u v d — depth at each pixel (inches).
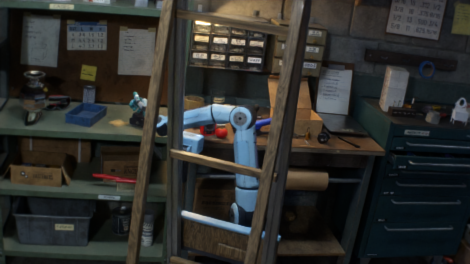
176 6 71.30
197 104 114.28
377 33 123.14
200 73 118.56
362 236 118.25
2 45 102.05
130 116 110.53
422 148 112.67
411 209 117.97
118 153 111.78
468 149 115.36
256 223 69.38
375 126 115.41
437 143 113.02
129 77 114.69
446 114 119.61
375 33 123.05
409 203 115.29
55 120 102.65
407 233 120.25
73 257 108.01
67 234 108.73
